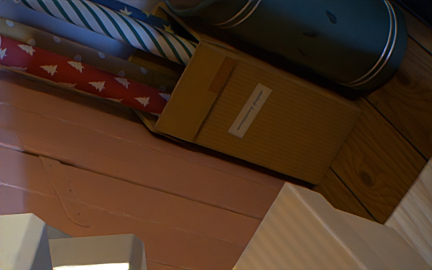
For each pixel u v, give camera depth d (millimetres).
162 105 1584
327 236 572
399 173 1657
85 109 1555
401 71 1689
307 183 1851
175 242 1286
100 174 1350
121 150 1492
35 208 1156
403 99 1675
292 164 1762
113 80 1523
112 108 1625
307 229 587
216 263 1301
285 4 1502
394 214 678
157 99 1576
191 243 1311
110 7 1547
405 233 666
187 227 1347
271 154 1726
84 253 132
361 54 1630
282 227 607
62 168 1282
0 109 1378
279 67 1680
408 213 667
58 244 136
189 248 1294
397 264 601
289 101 1669
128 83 1542
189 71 1540
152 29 1501
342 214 632
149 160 1520
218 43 1544
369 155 1725
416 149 1643
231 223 1446
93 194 1273
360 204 1726
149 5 1670
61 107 1507
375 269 553
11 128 1345
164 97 1585
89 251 133
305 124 1716
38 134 1376
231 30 1551
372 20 1611
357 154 1751
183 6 1539
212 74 1559
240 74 1590
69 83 1489
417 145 1632
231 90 1602
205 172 1610
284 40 1563
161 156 1562
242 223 1469
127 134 1561
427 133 1617
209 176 1604
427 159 1609
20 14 1585
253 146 1697
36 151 1274
